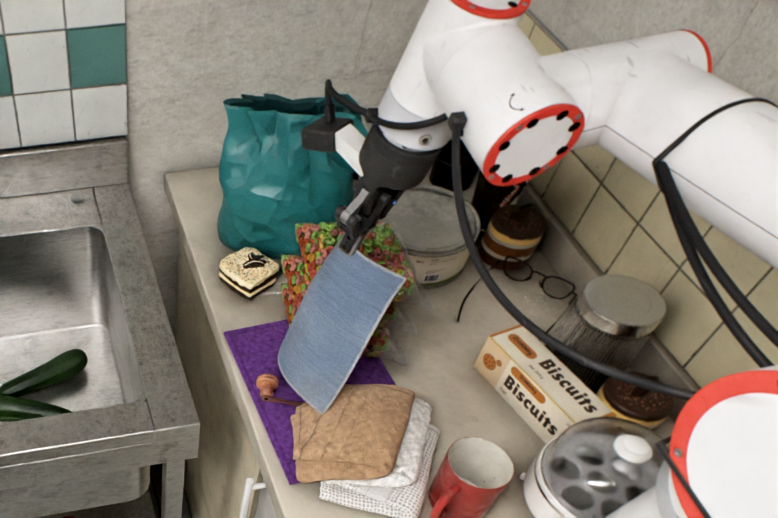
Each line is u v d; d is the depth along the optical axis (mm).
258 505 1338
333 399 1081
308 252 1161
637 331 1077
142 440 1169
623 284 1118
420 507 1059
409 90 750
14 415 1461
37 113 1385
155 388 1206
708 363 1103
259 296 1329
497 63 660
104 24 1289
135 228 1438
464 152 1512
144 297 1328
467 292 1333
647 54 659
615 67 655
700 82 621
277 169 1253
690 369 1132
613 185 1220
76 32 1290
